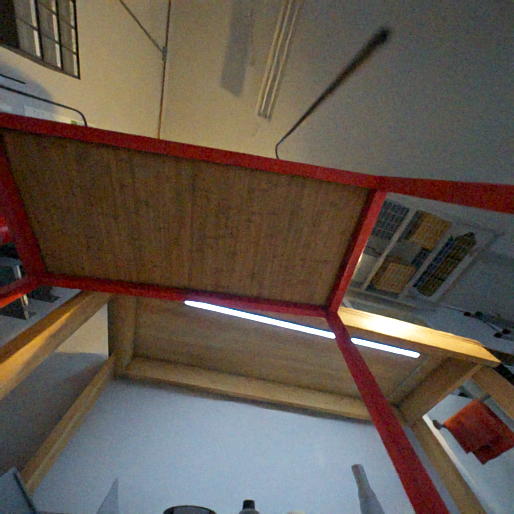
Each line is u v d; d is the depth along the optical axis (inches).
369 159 90.12
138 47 57.76
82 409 27.72
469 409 38.56
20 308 35.59
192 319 34.12
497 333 102.84
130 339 34.06
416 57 75.10
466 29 71.85
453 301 125.28
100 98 49.91
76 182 18.40
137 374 35.11
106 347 40.36
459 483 33.48
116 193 18.84
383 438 13.26
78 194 18.86
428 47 73.90
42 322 18.37
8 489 14.94
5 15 26.33
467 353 33.30
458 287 120.67
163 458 28.85
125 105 59.02
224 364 39.20
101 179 18.29
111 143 16.04
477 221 102.83
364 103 81.17
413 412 41.91
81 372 35.25
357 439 39.04
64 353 37.12
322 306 24.53
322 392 42.70
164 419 32.86
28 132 16.68
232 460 30.84
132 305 31.04
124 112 59.40
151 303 32.60
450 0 68.71
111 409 31.98
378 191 17.72
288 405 39.30
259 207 19.45
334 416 41.72
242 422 35.76
